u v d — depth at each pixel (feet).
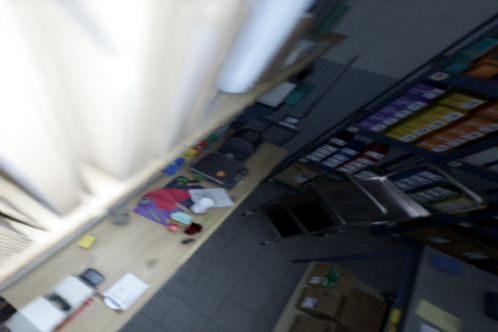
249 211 6.415
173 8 0.445
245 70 1.522
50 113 0.475
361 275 5.984
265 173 4.003
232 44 0.775
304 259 5.702
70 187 0.781
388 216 4.252
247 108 4.354
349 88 5.012
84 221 1.527
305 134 6.426
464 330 2.768
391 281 5.936
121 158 0.871
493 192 5.031
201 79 0.810
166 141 1.049
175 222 3.286
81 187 0.997
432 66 3.568
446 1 3.472
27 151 0.498
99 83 0.599
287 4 1.151
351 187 4.646
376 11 3.929
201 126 1.344
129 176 1.081
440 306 2.924
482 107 3.788
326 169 5.929
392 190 4.657
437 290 3.049
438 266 3.228
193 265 5.866
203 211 3.193
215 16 0.597
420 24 3.781
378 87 4.726
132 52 0.461
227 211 3.460
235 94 1.700
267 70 1.753
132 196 3.520
